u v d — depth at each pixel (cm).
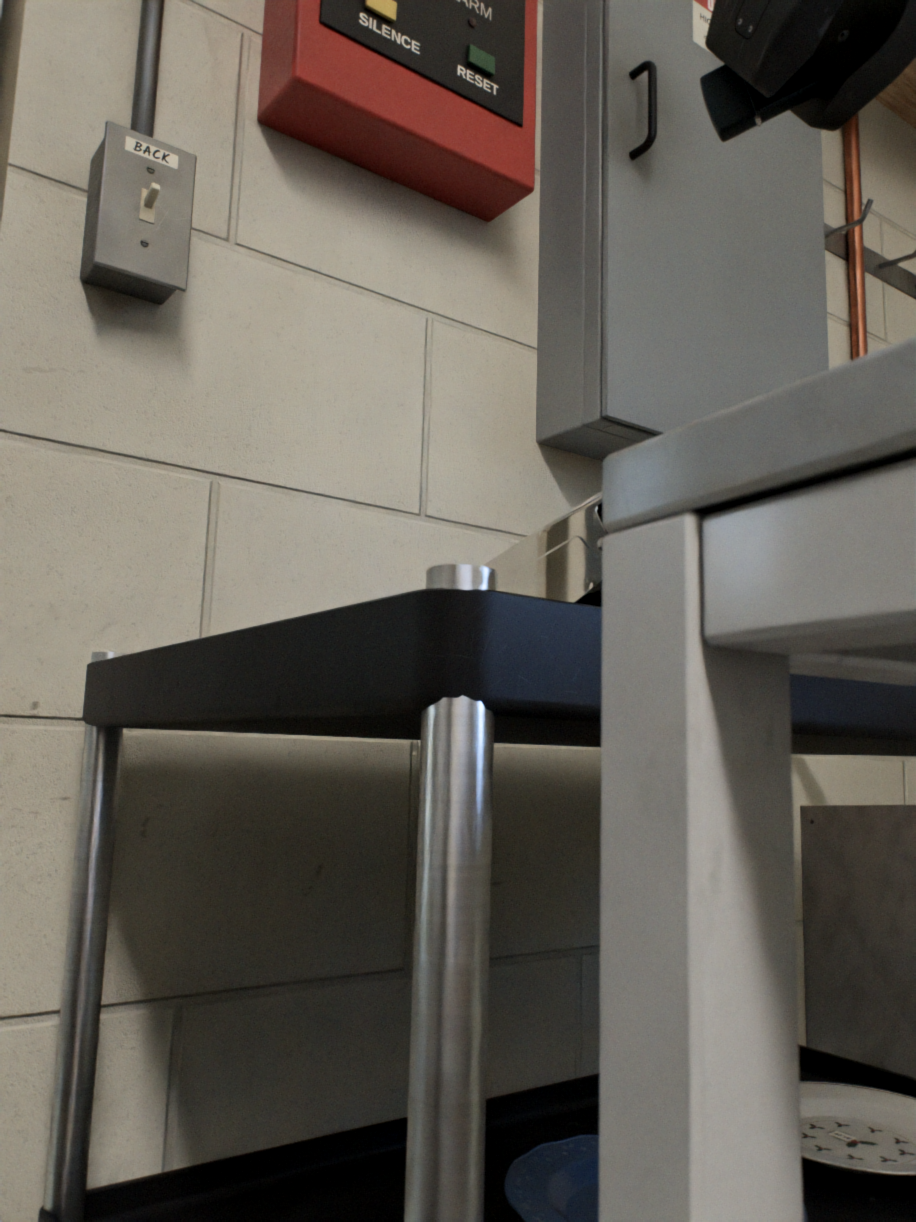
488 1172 72.7
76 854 63.5
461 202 96.4
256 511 81.1
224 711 45.6
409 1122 30.8
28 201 72.8
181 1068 72.5
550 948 94.5
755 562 15.9
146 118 76.5
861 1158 76.0
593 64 99.9
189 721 50.2
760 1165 16.1
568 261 99.5
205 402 79.5
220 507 79.2
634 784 17.6
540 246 103.7
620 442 99.6
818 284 116.6
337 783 82.8
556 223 101.9
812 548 14.9
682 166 103.5
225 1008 75.0
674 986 16.2
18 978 66.7
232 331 81.6
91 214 73.5
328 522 85.0
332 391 86.7
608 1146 17.2
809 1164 75.8
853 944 123.0
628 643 18.1
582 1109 86.4
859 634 14.9
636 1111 16.7
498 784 92.9
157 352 77.5
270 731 65.5
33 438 71.2
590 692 34.9
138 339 76.7
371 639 35.2
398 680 33.4
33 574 70.2
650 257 98.7
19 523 70.0
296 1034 78.1
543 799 96.0
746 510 16.1
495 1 93.5
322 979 80.0
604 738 18.5
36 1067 66.8
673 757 16.8
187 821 74.8
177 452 77.6
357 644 36.0
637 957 17.1
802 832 119.4
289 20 81.4
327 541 84.8
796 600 15.1
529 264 102.8
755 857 16.9
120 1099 69.8
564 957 95.4
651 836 17.1
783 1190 16.3
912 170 155.1
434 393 93.5
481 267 98.8
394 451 90.0
